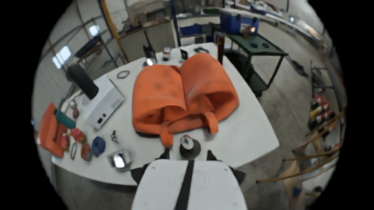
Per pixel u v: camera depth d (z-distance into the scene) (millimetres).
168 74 428
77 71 245
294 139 998
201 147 321
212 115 313
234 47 2359
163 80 416
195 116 374
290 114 1217
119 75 605
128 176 279
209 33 1782
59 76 1679
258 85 1329
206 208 52
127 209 761
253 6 4325
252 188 826
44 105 903
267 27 4126
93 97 358
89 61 3694
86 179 923
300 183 429
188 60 431
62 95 1945
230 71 493
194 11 1426
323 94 1235
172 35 1696
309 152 788
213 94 370
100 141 330
